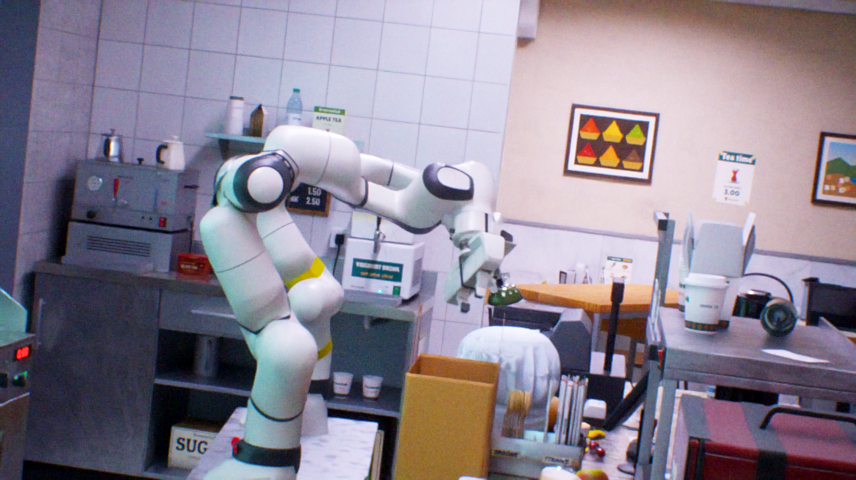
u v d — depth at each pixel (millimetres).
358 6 6039
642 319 6226
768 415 2189
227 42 6118
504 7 5965
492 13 5973
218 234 2774
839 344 2729
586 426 3397
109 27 6177
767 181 8423
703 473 2029
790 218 8420
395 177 3631
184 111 6159
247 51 6109
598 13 8483
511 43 5971
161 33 6150
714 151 8450
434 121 6030
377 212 3006
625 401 3123
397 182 3637
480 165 3027
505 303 3541
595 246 8569
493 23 5975
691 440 2032
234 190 2752
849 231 8383
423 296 5991
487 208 2977
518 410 3043
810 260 8420
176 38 6144
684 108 8456
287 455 2848
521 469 3009
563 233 8588
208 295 5599
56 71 5778
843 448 2123
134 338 5646
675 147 8476
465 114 6012
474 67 5996
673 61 8447
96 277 5627
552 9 8515
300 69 6086
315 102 6087
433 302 6043
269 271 2813
